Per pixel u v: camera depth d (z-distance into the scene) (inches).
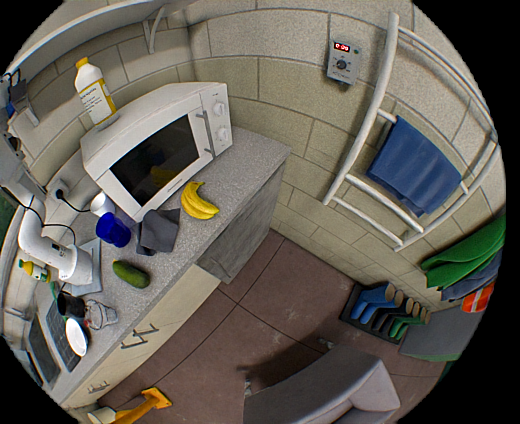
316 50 11.01
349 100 13.63
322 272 44.34
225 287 44.56
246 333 36.07
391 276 26.57
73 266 10.69
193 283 23.76
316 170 26.01
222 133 19.31
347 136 17.56
